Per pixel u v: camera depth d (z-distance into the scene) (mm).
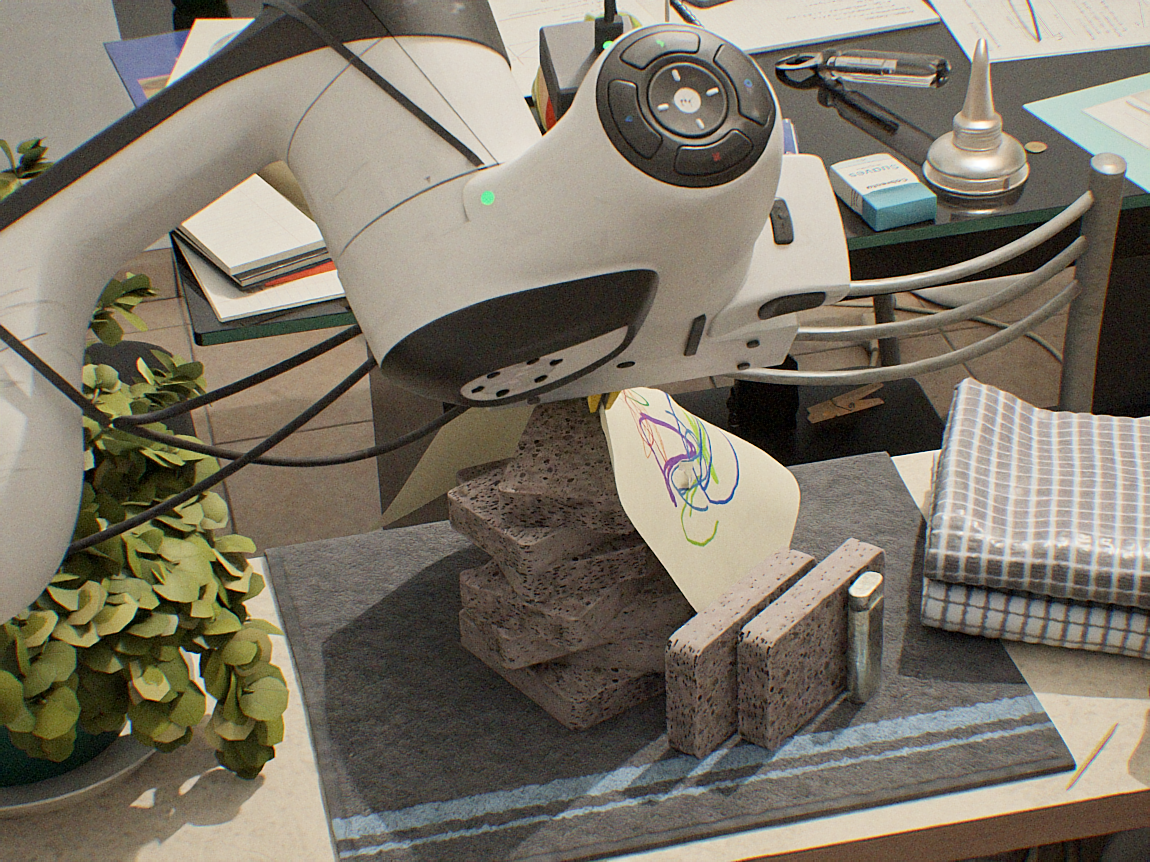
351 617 1618
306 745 1526
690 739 1488
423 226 1083
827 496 1704
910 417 2594
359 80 1098
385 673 1571
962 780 1472
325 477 3411
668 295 1154
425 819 1463
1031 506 1570
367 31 1100
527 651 1500
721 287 1174
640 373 1280
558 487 1466
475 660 1578
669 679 1477
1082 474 1594
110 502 1455
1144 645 1544
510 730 1523
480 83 1107
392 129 1092
